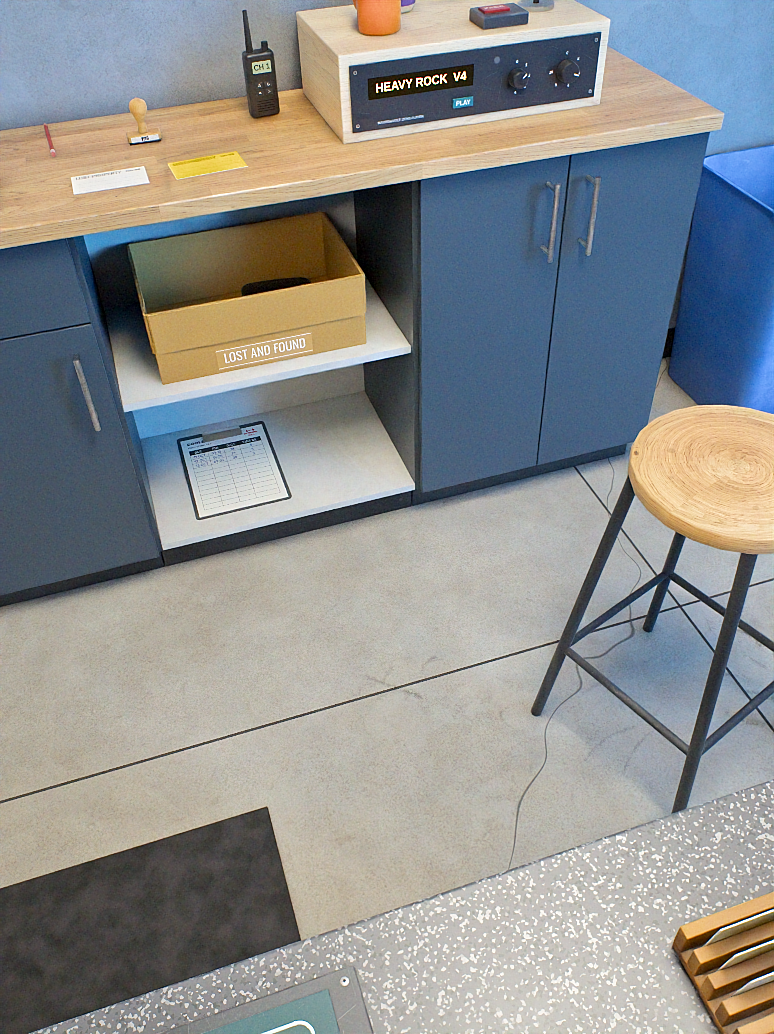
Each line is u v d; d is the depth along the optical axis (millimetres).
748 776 1680
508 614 1985
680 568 2070
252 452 2231
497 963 594
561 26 1618
